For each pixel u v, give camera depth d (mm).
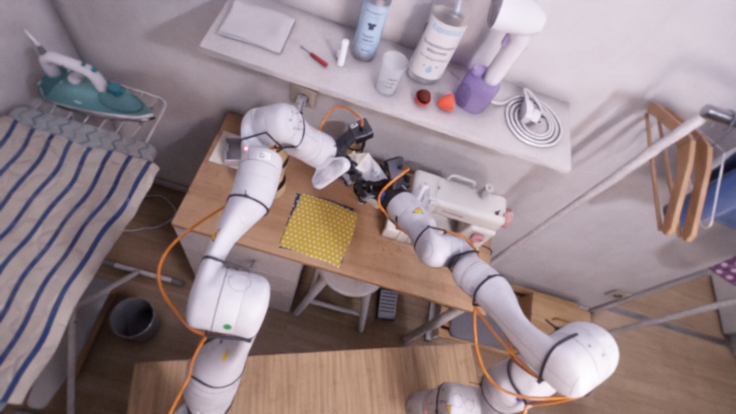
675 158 1195
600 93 1063
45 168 1062
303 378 1204
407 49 1065
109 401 1619
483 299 756
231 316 581
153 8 1143
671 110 1007
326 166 867
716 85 976
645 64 969
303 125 767
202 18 1135
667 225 856
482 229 1230
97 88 1112
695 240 1509
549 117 1058
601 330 651
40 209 1014
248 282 604
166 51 1273
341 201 1392
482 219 1193
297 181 1389
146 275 1842
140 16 1177
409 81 1014
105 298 1686
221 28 948
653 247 1606
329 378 1219
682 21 870
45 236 989
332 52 1001
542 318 1923
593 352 621
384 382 1248
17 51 1140
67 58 1063
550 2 895
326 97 1292
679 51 926
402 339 1965
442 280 1342
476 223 1218
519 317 690
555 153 1013
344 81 967
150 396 1102
